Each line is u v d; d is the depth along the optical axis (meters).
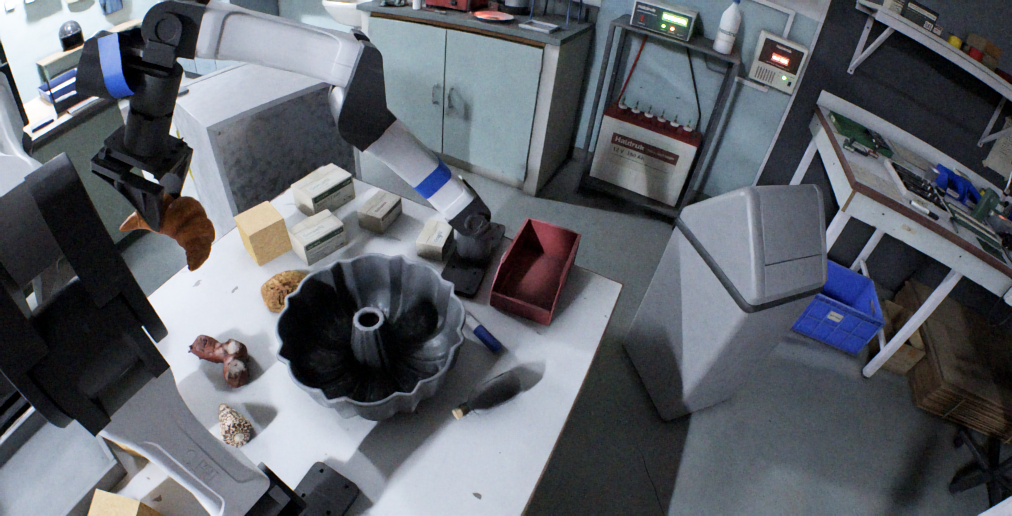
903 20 1.131
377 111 0.493
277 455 0.493
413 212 0.891
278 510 0.351
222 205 1.141
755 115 2.004
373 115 0.494
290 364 0.492
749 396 1.510
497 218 2.143
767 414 1.451
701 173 2.340
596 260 1.996
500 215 2.163
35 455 0.375
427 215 0.889
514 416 0.586
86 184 1.336
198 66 3.072
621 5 1.988
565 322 0.721
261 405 0.540
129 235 1.755
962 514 1.050
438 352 0.640
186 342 0.589
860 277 1.764
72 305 0.156
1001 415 1.226
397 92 2.261
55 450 0.394
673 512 1.171
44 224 0.148
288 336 0.557
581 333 0.707
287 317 0.555
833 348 1.723
